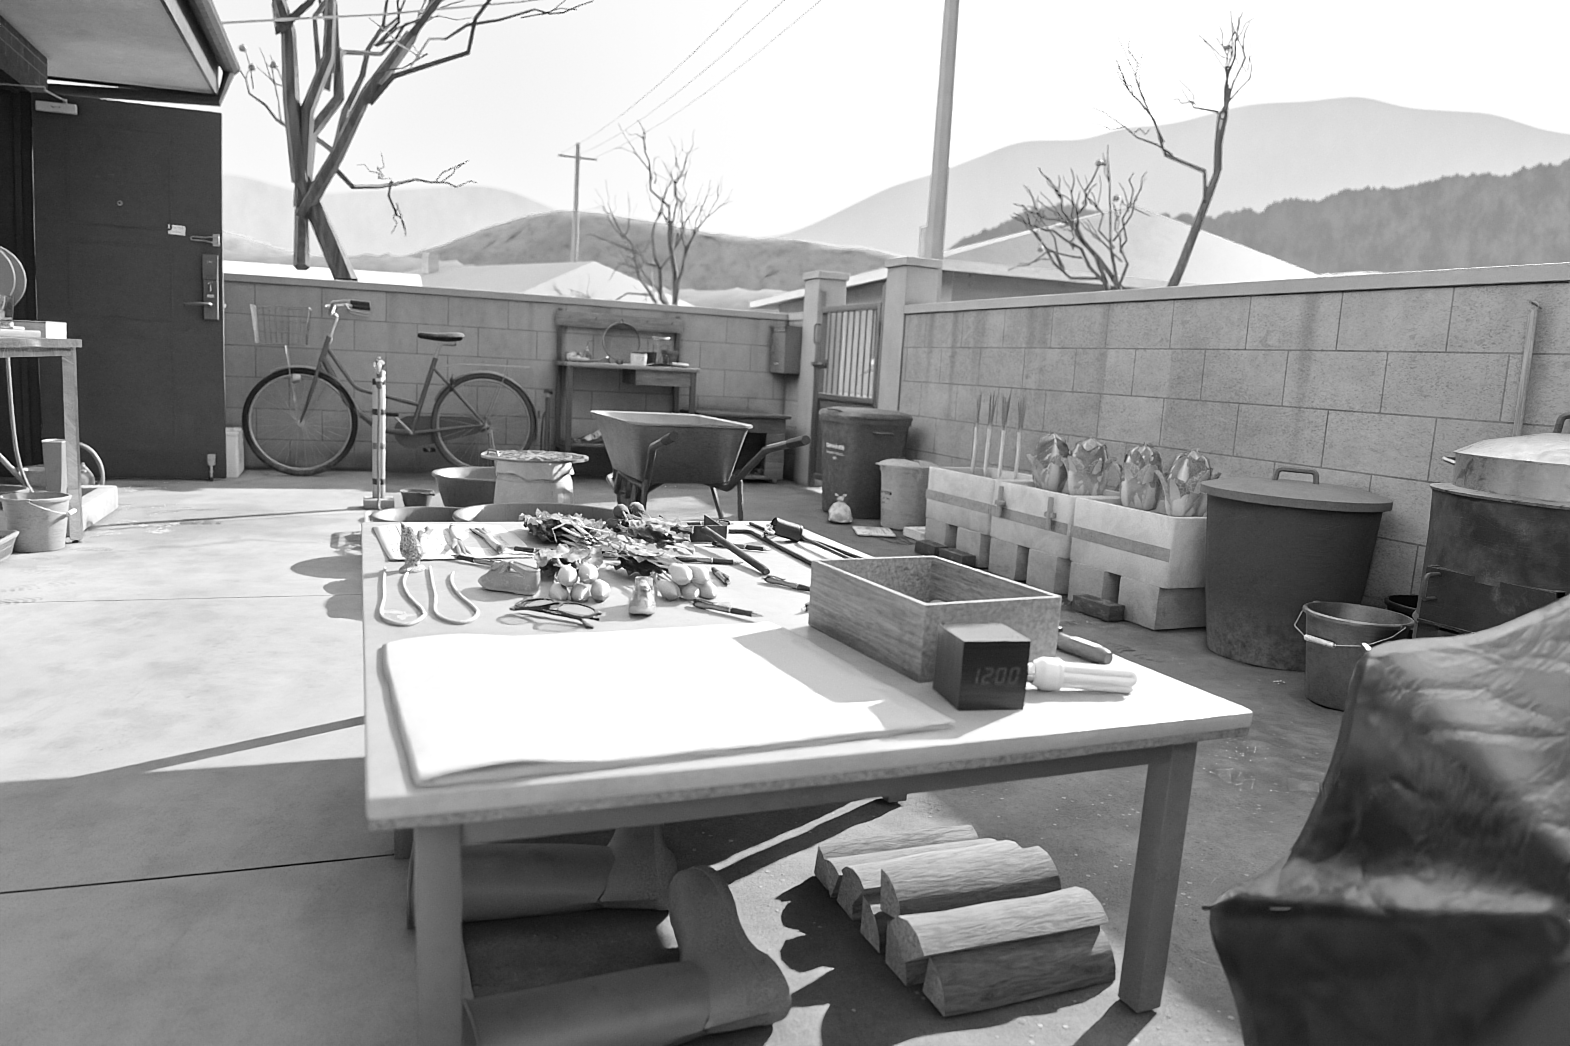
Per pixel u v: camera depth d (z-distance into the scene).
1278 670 3.050
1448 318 2.991
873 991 1.343
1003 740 1.103
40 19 4.797
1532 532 2.049
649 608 1.530
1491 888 0.853
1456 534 2.209
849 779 1.039
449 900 0.943
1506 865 0.849
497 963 1.353
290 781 1.871
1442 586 2.226
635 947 1.414
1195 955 1.470
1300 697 2.790
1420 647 1.126
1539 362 2.747
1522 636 1.049
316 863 1.578
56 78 5.886
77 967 1.263
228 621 2.918
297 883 1.514
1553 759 0.883
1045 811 1.955
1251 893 1.116
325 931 1.393
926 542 4.783
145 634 2.735
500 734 0.979
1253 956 1.069
